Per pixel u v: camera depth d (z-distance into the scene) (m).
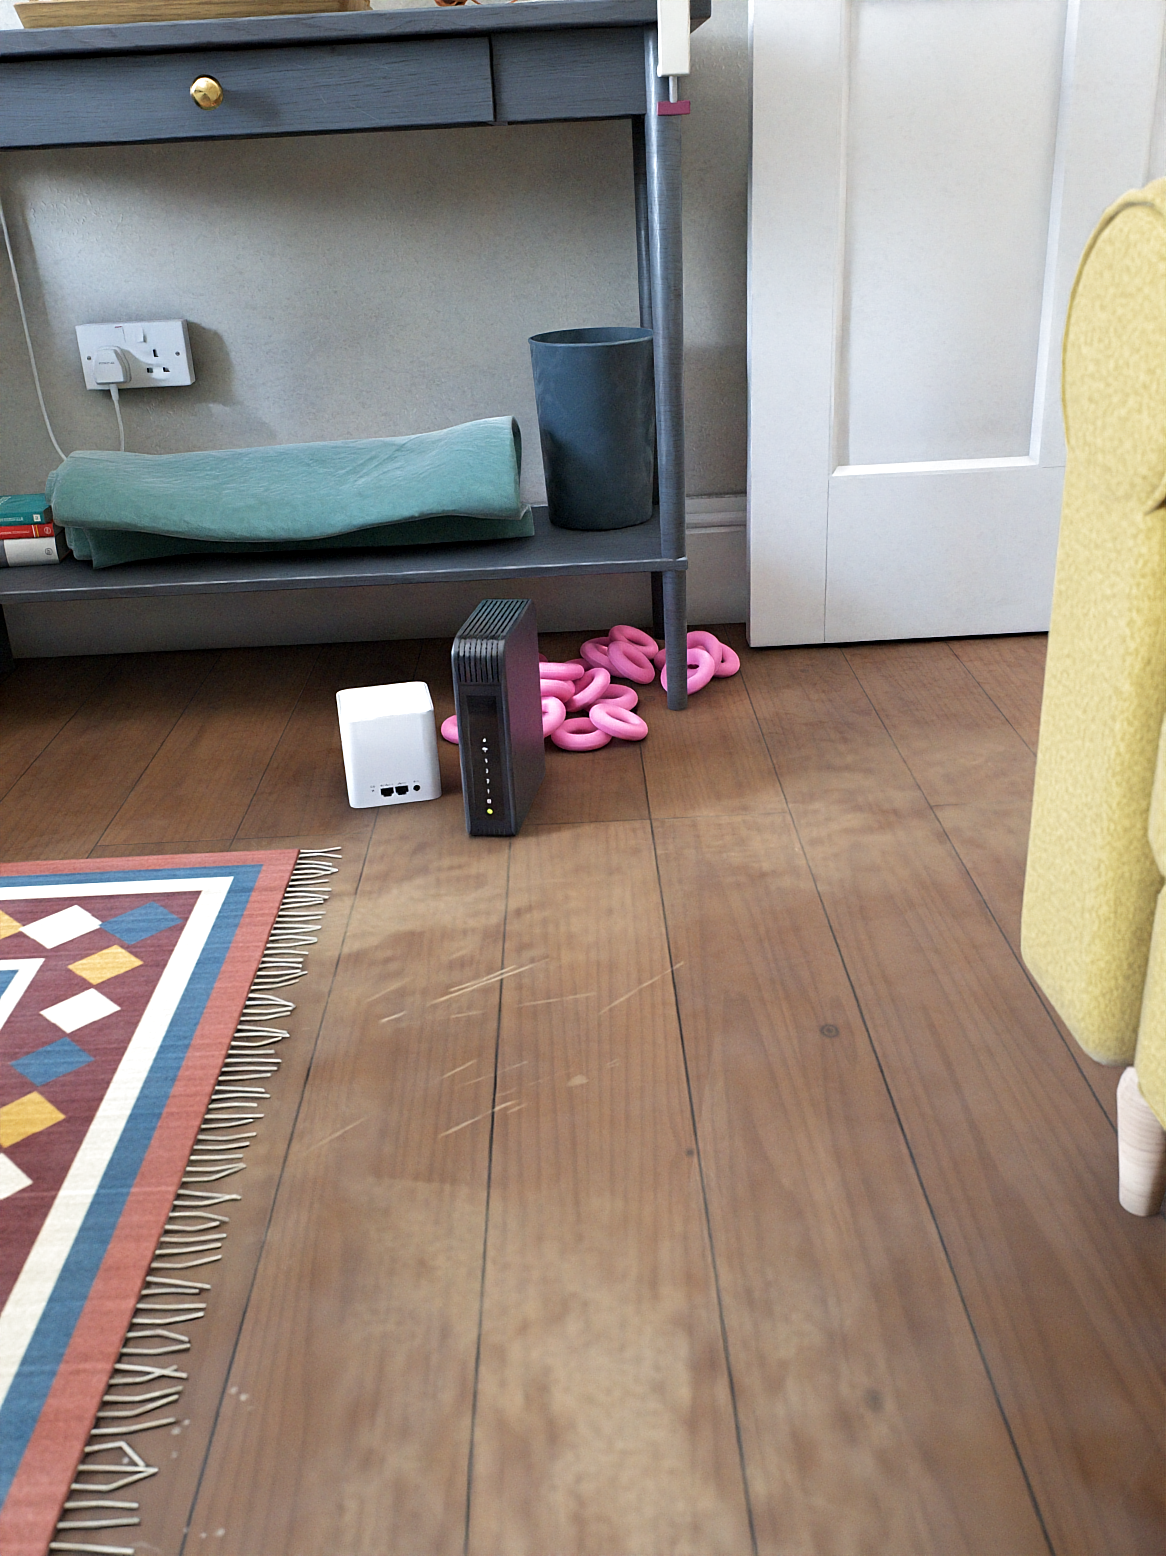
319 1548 0.735
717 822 1.495
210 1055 1.137
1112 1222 0.925
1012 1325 0.850
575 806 1.548
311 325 1.946
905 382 1.838
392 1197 0.981
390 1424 0.805
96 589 1.717
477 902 1.360
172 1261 0.933
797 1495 0.750
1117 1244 0.907
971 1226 0.928
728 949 1.259
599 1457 0.778
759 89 1.688
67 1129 1.058
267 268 1.915
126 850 1.501
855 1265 0.901
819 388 1.834
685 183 1.877
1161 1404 0.792
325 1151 1.030
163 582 1.722
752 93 1.690
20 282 1.918
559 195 1.881
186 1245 0.947
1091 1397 0.799
